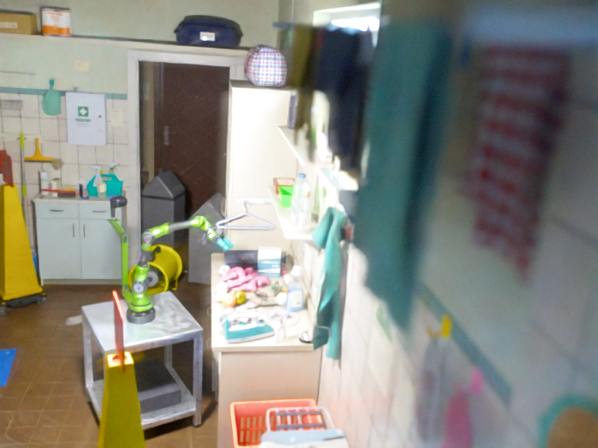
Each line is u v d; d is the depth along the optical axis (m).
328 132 1.249
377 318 2.047
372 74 0.842
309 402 2.959
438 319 1.522
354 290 2.373
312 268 3.298
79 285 5.368
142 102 7.115
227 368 2.905
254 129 3.797
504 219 0.841
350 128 1.084
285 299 3.296
